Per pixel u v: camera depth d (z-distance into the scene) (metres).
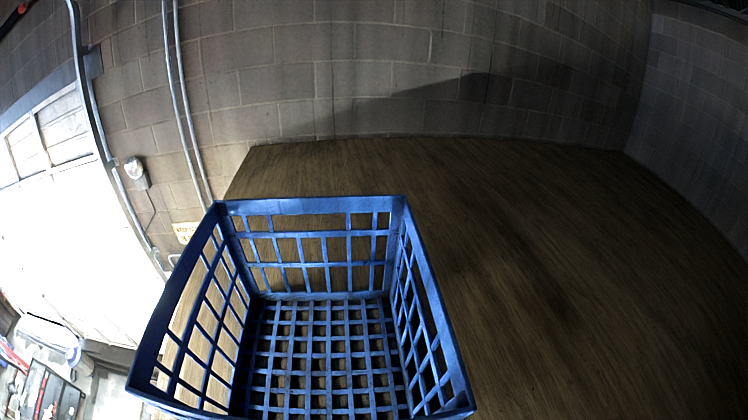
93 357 1.992
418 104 1.381
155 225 1.485
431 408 0.370
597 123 1.641
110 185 1.121
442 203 0.916
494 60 1.271
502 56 1.259
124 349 2.325
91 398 1.473
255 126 1.286
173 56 0.946
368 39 1.131
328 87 1.246
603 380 0.339
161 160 1.249
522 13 1.095
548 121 1.567
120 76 0.887
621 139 1.800
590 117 1.595
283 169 1.103
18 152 0.695
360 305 0.556
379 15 1.063
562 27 1.144
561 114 1.545
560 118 1.565
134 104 1.011
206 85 1.091
